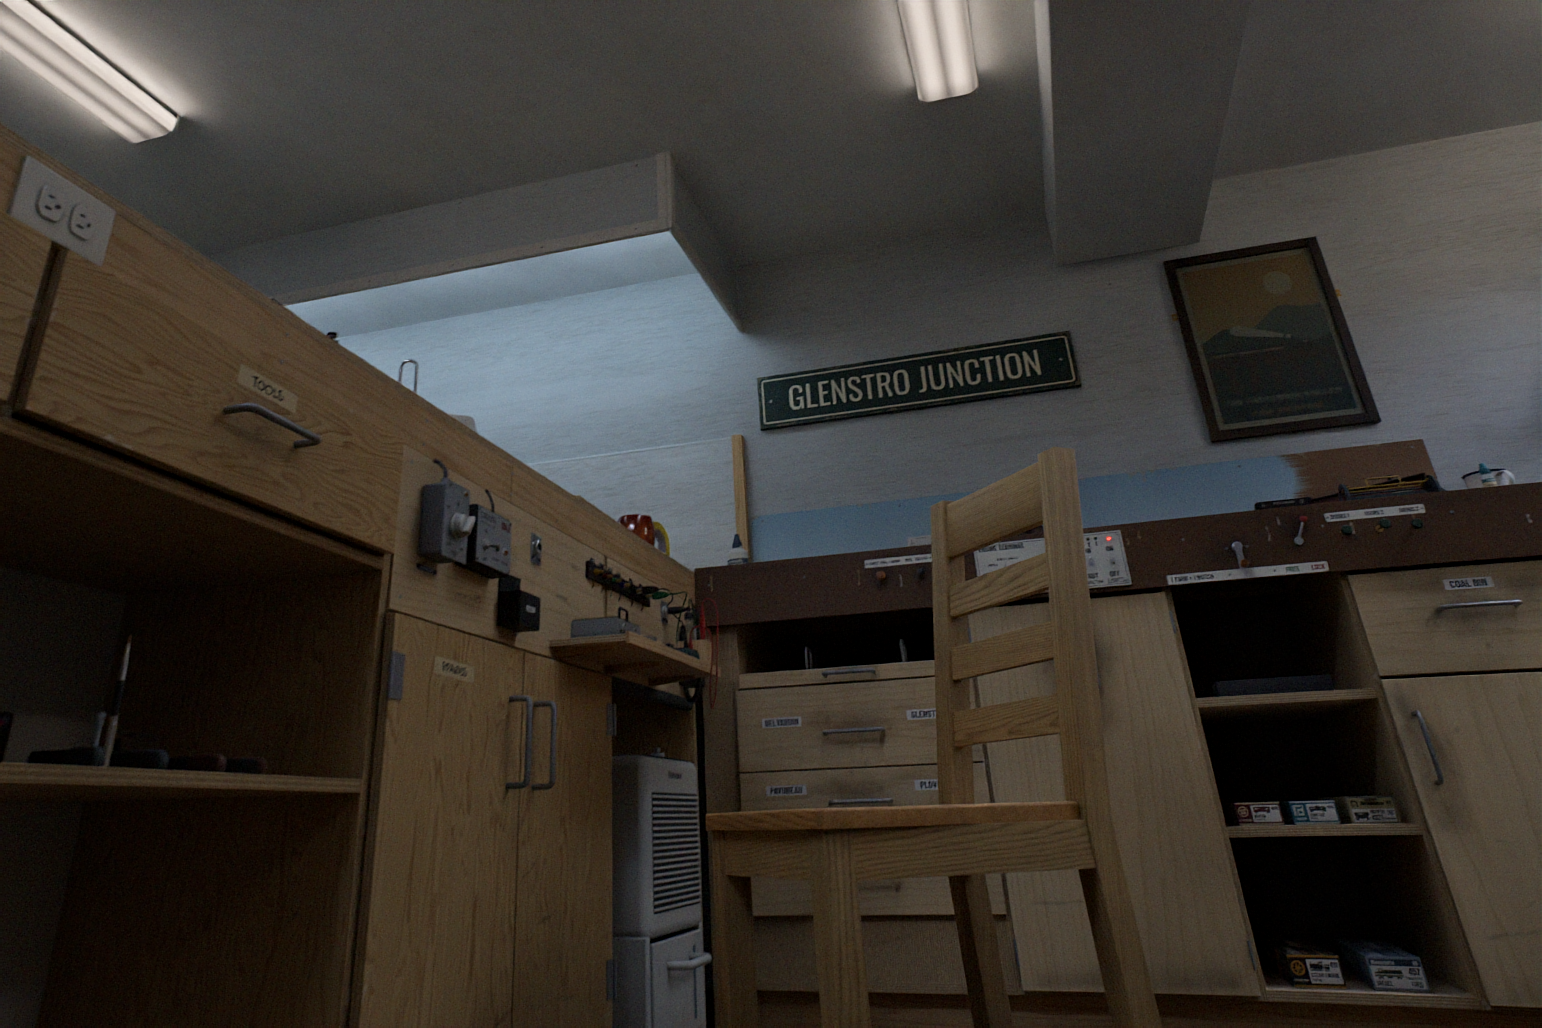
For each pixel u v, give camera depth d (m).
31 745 1.405
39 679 1.433
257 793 1.277
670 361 3.849
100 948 1.366
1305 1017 2.106
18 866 1.360
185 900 1.357
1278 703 2.318
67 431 1.004
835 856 1.361
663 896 2.102
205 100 2.964
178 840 1.396
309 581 1.504
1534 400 2.912
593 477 3.723
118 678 1.096
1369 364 3.086
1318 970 2.118
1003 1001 1.688
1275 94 3.071
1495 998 1.992
